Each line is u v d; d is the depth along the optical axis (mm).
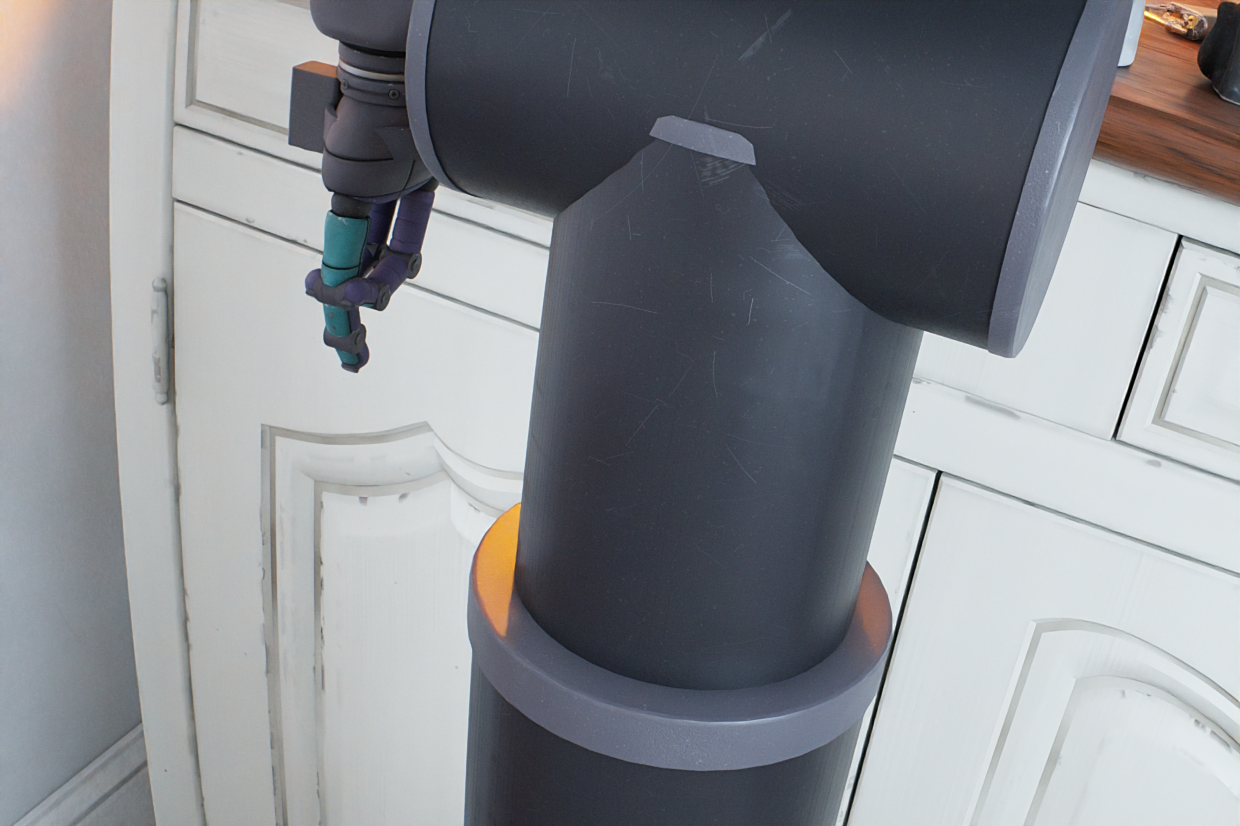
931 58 265
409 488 722
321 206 653
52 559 1010
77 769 1108
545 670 326
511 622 338
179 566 783
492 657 336
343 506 737
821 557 334
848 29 266
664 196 279
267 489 739
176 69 641
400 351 674
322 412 702
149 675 830
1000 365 602
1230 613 622
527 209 311
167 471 751
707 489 308
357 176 464
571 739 329
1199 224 557
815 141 269
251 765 836
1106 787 682
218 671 808
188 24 629
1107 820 690
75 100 886
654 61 269
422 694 772
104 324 994
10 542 956
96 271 967
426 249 648
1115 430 617
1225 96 585
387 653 767
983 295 282
